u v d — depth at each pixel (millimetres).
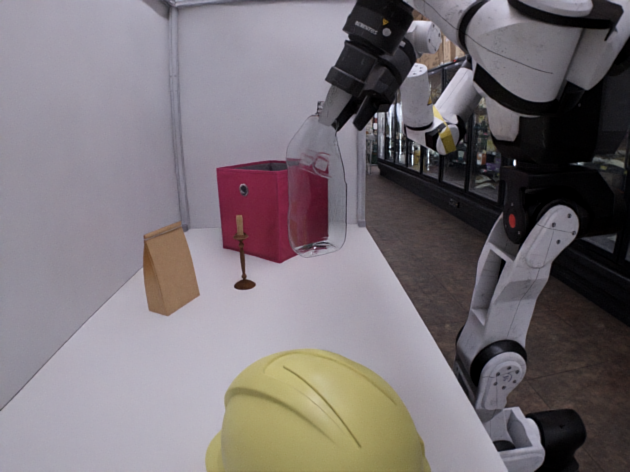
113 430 445
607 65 284
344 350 656
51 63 590
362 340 686
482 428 446
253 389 332
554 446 827
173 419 480
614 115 546
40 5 530
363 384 327
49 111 605
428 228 4126
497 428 828
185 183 1436
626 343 1687
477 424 455
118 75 888
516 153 658
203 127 1380
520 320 729
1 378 457
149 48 1078
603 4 259
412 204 5404
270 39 1288
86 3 677
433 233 3931
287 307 823
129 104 972
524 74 302
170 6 1199
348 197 1480
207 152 1410
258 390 327
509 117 614
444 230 4036
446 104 822
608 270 1969
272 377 336
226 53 1298
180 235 835
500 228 792
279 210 1044
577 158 590
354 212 1499
